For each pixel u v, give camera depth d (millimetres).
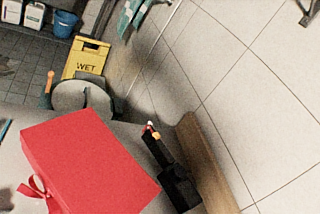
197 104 554
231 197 384
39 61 1649
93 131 349
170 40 741
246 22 446
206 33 570
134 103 911
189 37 641
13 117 319
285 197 300
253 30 425
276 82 361
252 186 363
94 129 354
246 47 438
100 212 249
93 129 353
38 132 279
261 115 380
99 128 363
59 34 1735
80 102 792
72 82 852
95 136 344
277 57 365
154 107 751
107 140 353
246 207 361
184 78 626
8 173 250
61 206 239
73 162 282
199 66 574
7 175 247
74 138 314
